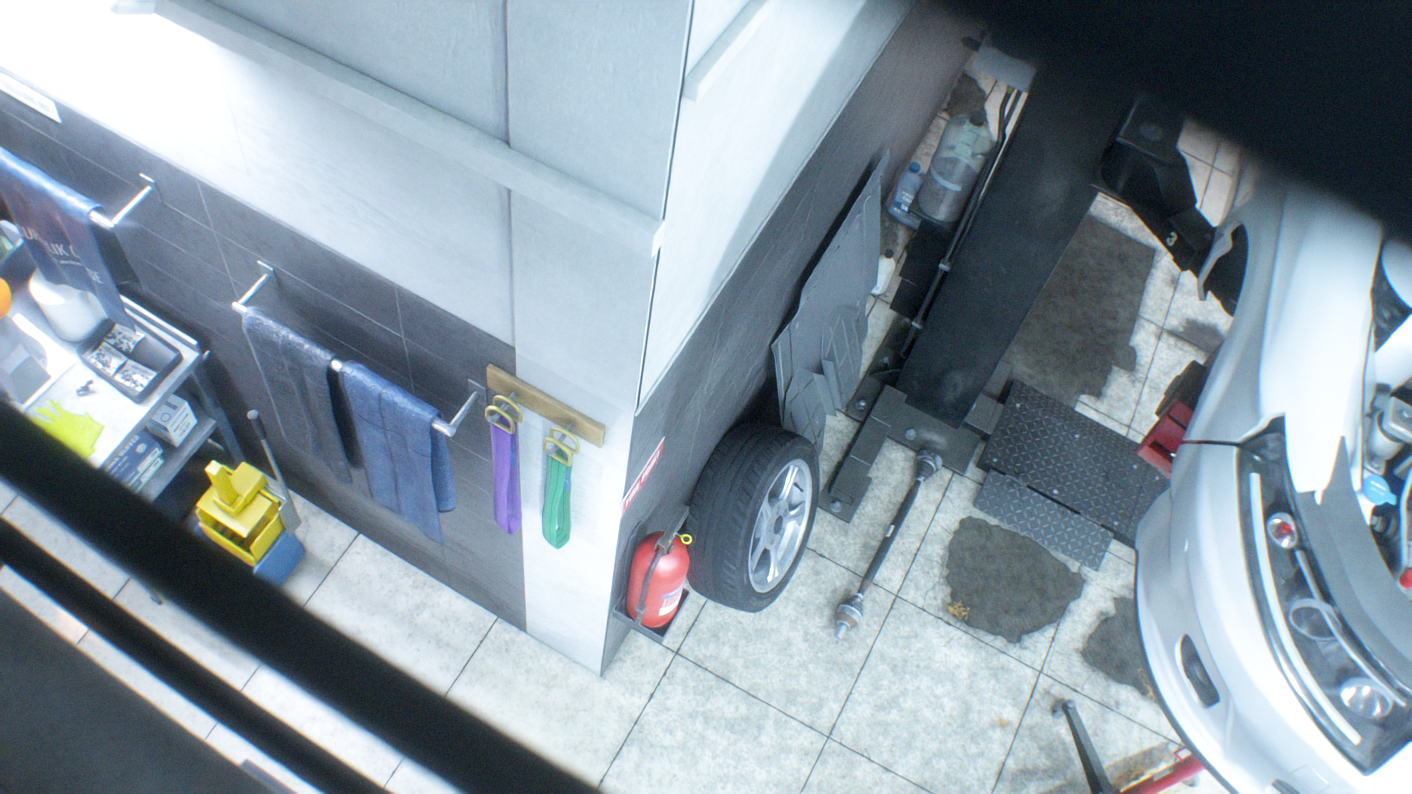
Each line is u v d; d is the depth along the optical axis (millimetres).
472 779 448
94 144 2756
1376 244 74
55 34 2444
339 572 3950
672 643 3944
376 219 2323
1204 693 1970
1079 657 4059
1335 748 1686
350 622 3858
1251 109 72
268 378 2844
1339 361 1773
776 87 2152
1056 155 3284
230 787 974
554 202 1899
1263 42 68
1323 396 1754
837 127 2964
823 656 3973
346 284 2598
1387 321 2025
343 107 2076
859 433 4385
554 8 1602
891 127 4042
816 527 4239
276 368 2770
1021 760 3832
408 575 3973
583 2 1566
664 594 3072
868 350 4691
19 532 918
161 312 3414
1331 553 1687
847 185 3678
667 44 1548
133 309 3373
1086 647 4086
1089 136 3173
